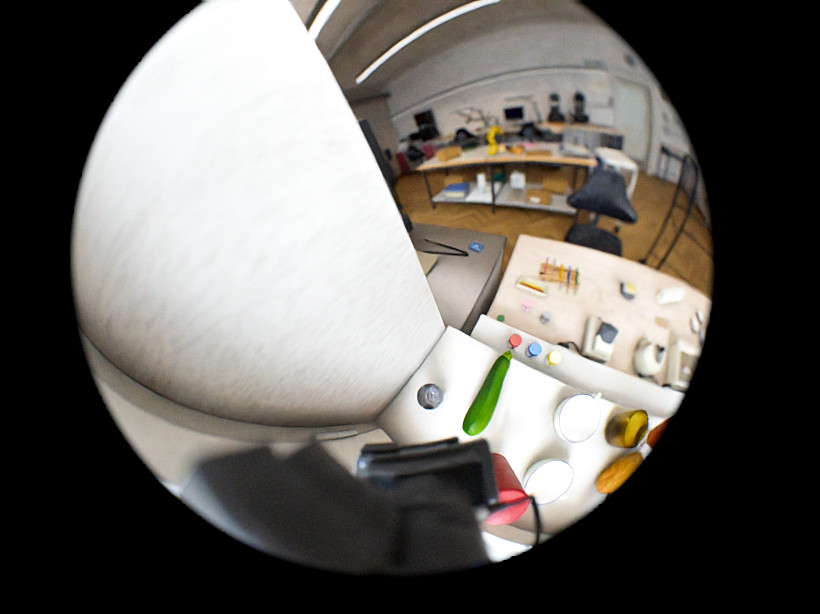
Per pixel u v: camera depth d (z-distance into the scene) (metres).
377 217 0.163
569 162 0.970
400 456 0.074
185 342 0.063
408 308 0.251
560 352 0.268
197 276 0.069
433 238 1.010
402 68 2.839
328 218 0.128
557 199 1.501
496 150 1.732
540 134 2.016
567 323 0.363
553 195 1.580
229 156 0.066
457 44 1.869
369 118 4.310
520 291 0.526
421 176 4.868
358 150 0.127
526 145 1.501
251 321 0.102
